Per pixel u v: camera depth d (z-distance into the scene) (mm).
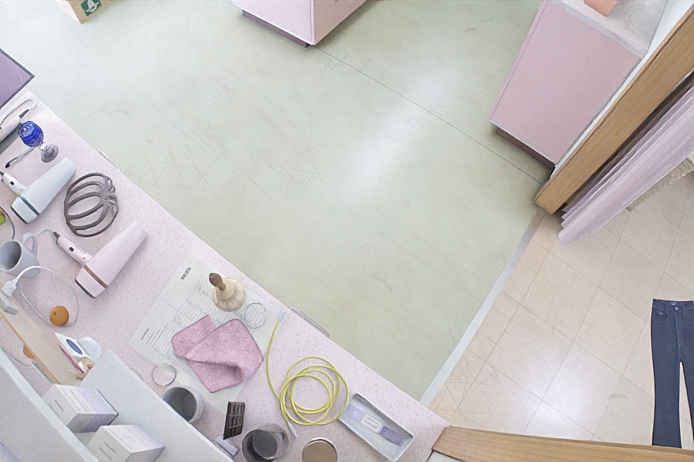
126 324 990
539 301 1921
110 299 1011
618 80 1510
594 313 1905
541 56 1672
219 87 2300
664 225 2093
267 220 2022
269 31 2467
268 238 1989
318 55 2403
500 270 1971
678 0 1283
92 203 1104
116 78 2319
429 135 2226
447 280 1946
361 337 1840
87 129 2184
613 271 1985
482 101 2326
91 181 1111
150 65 2356
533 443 491
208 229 1995
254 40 2437
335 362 982
